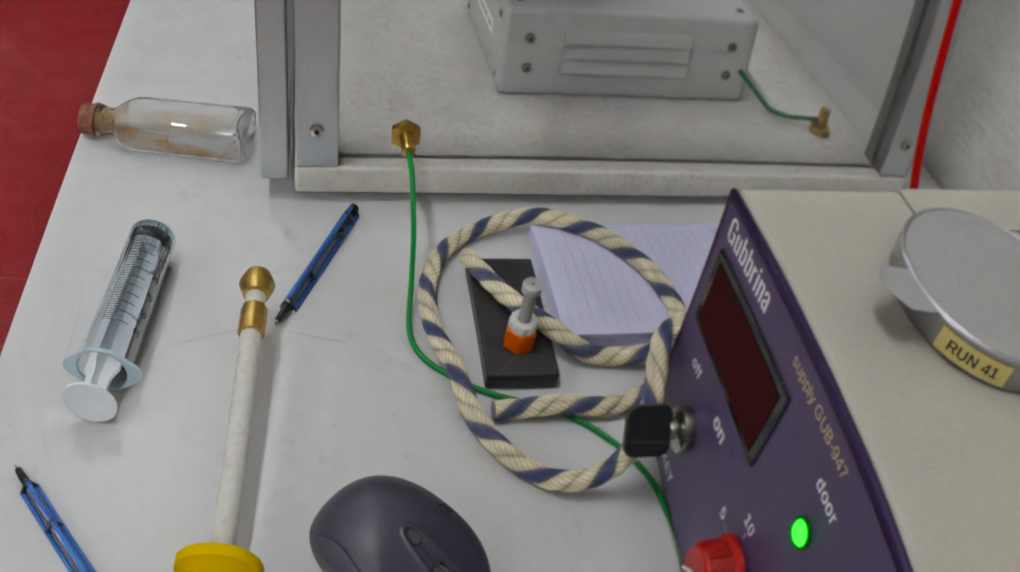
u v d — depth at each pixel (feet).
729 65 1.941
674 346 1.256
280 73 1.845
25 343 1.767
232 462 1.371
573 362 1.545
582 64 2.029
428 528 1.197
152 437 1.545
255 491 1.428
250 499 1.416
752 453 0.945
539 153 1.917
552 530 1.274
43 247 2.004
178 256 1.929
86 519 1.419
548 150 1.922
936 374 0.751
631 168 1.833
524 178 1.888
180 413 1.582
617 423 1.416
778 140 1.848
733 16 1.874
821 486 0.772
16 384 1.680
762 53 2.184
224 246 1.939
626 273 1.652
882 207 0.987
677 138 1.902
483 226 1.833
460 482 1.381
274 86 1.866
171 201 2.088
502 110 2.072
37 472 1.508
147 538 1.378
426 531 1.192
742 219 1.033
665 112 1.994
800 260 0.938
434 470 1.409
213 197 2.082
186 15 2.876
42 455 1.537
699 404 1.138
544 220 1.797
